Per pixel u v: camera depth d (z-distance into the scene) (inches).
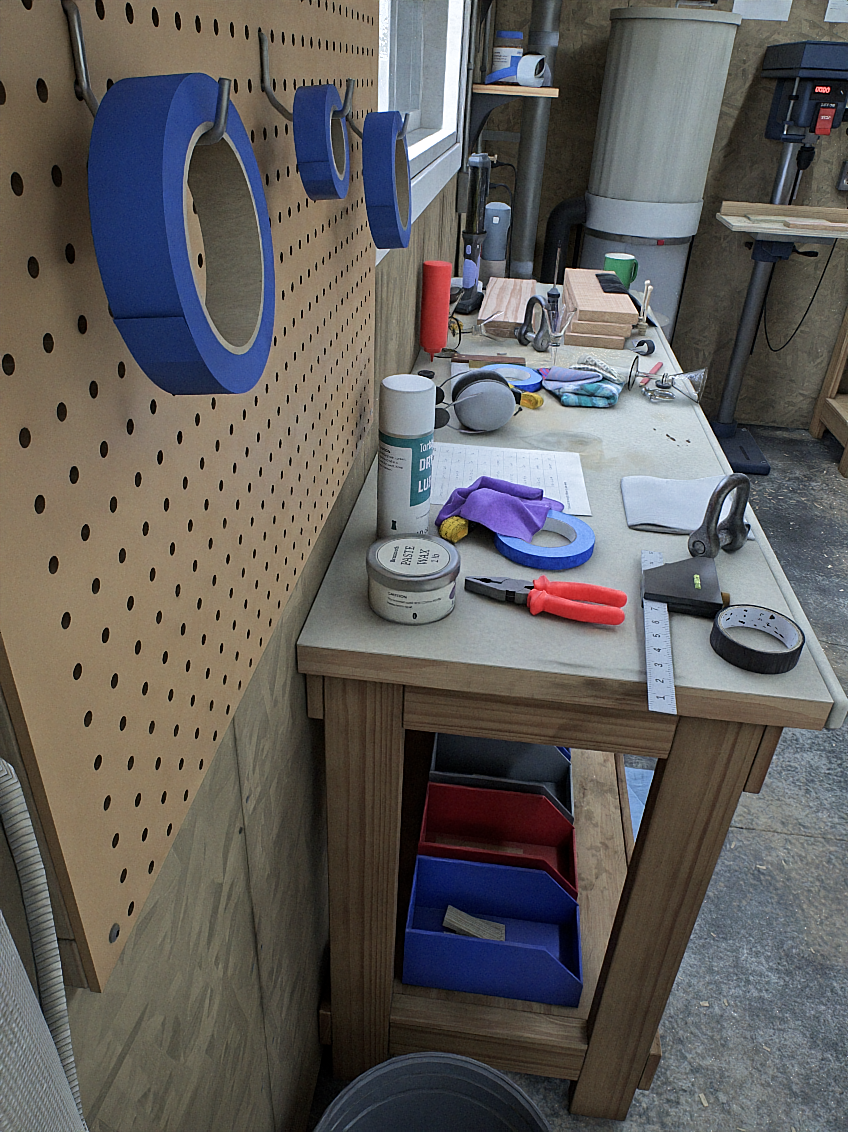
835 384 147.33
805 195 136.13
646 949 41.64
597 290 76.61
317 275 26.12
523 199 119.93
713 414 157.07
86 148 11.70
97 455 12.93
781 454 145.28
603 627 34.41
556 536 41.07
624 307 71.31
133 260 10.32
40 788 12.35
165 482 15.71
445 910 53.61
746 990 58.37
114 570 13.93
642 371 65.41
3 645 10.92
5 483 10.57
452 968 47.93
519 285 83.50
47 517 11.65
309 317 25.64
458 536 39.98
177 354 11.19
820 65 108.09
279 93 20.32
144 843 16.49
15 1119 7.82
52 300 11.23
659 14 110.07
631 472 48.27
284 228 21.94
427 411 35.87
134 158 10.08
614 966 42.66
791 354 149.64
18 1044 7.80
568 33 128.26
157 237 10.17
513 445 50.96
